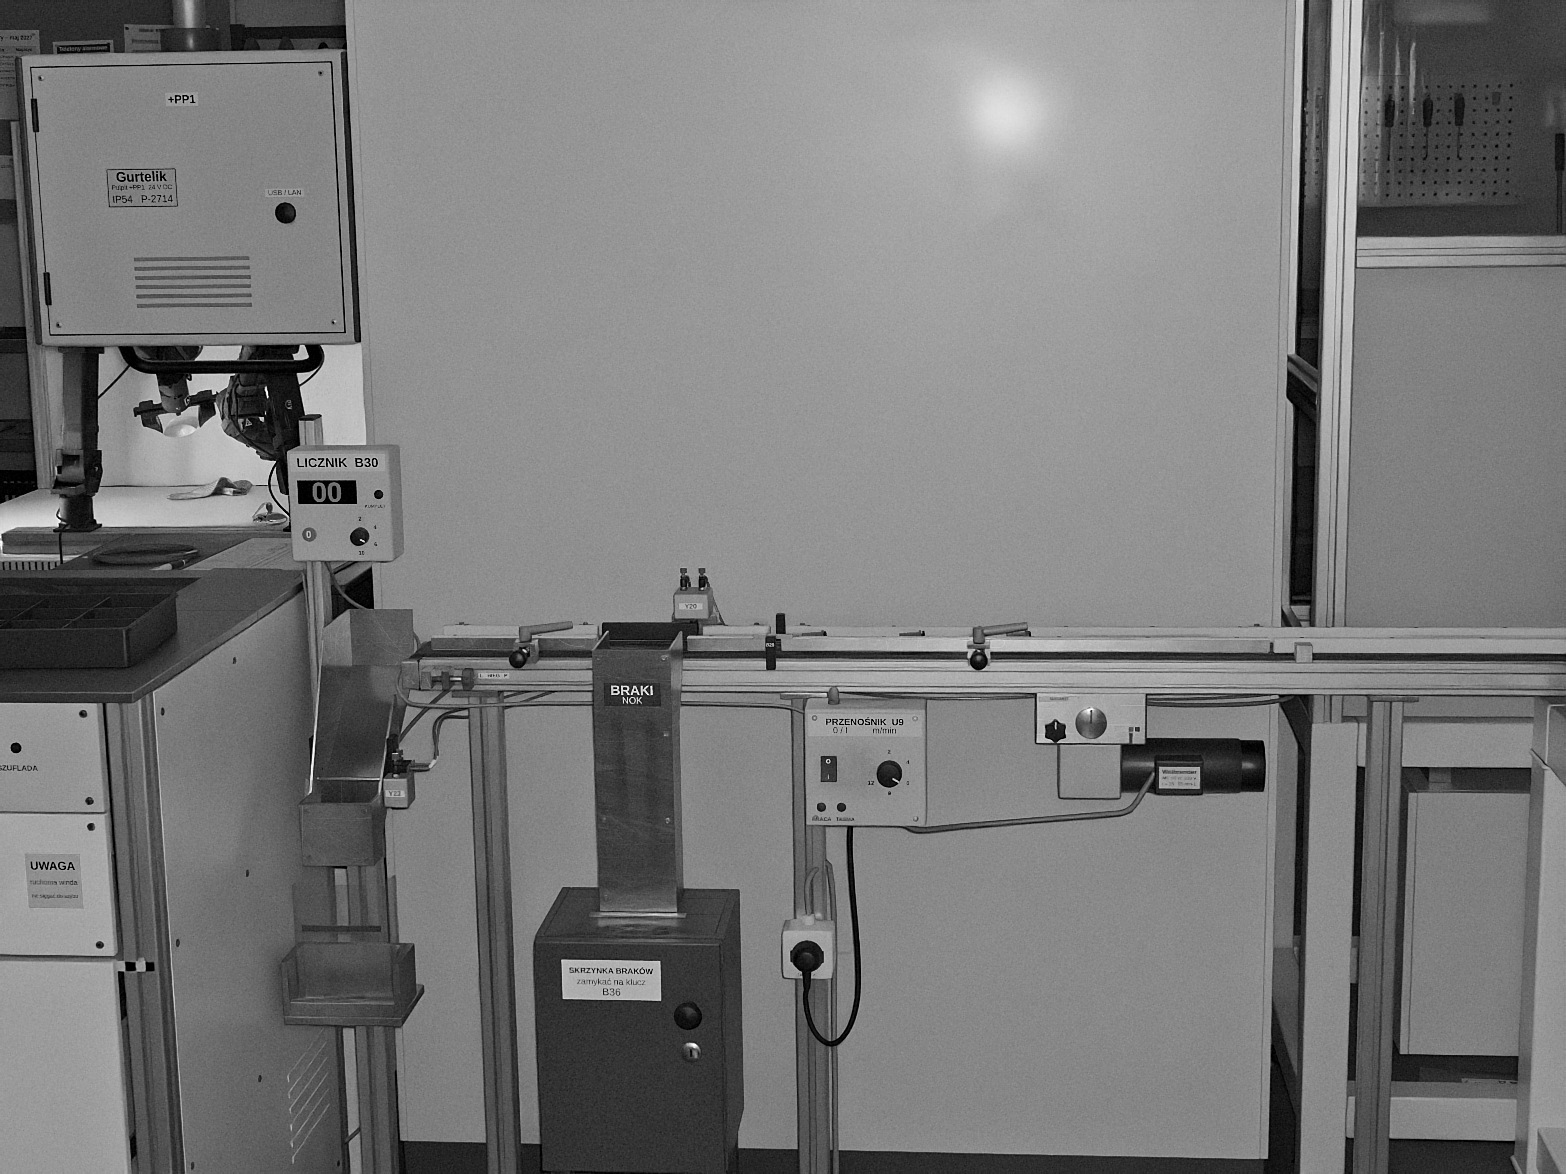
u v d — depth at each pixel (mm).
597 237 3104
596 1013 2906
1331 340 3030
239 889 2844
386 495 2987
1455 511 3086
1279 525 3099
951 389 3102
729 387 3126
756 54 3043
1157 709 3159
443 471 3180
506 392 3153
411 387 3162
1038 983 3244
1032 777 3190
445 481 3182
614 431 3150
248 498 5181
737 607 3181
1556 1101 3110
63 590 3161
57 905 2545
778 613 3150
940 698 3112
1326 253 3010
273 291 3649
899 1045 3277
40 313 3690
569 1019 2911
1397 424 3071
